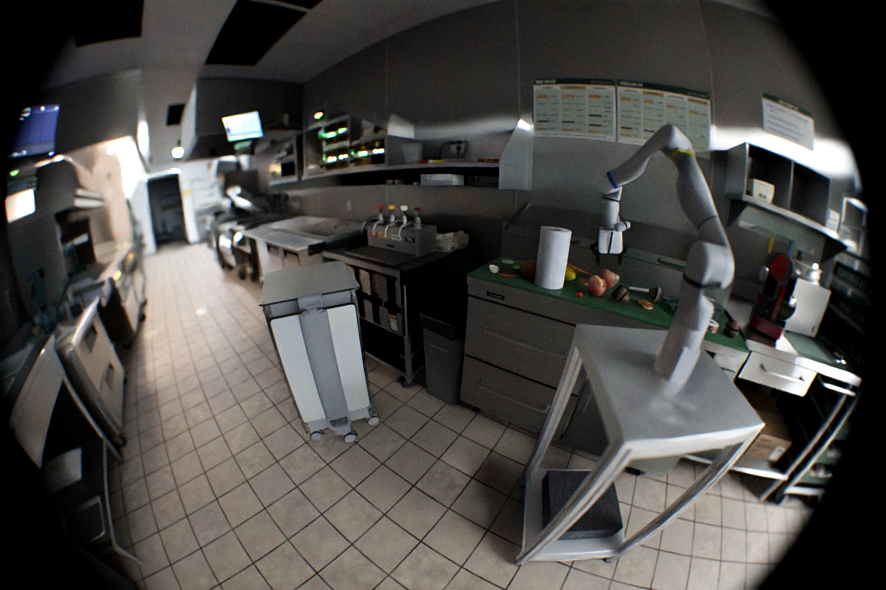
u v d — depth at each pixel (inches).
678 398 16.63
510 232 54.71
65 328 26.00
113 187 95.05
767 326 21.42
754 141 25.77
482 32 54.92
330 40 69.17
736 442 11.82
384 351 74.50
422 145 74.11
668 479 35.40
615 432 15.94
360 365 45.85
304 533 32.07
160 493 28.71
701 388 16.93
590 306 35.11
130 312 71.94
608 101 45.24
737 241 35.80
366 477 44.90
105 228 97.55
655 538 25.06
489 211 74.20
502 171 51.56
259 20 45.62
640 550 24.19
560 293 38.77
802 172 16.92
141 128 59.36
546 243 38.56
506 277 44.98
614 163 50.15
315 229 82.53
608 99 45.03
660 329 29.36
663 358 19.63
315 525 33.95
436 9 54.91
